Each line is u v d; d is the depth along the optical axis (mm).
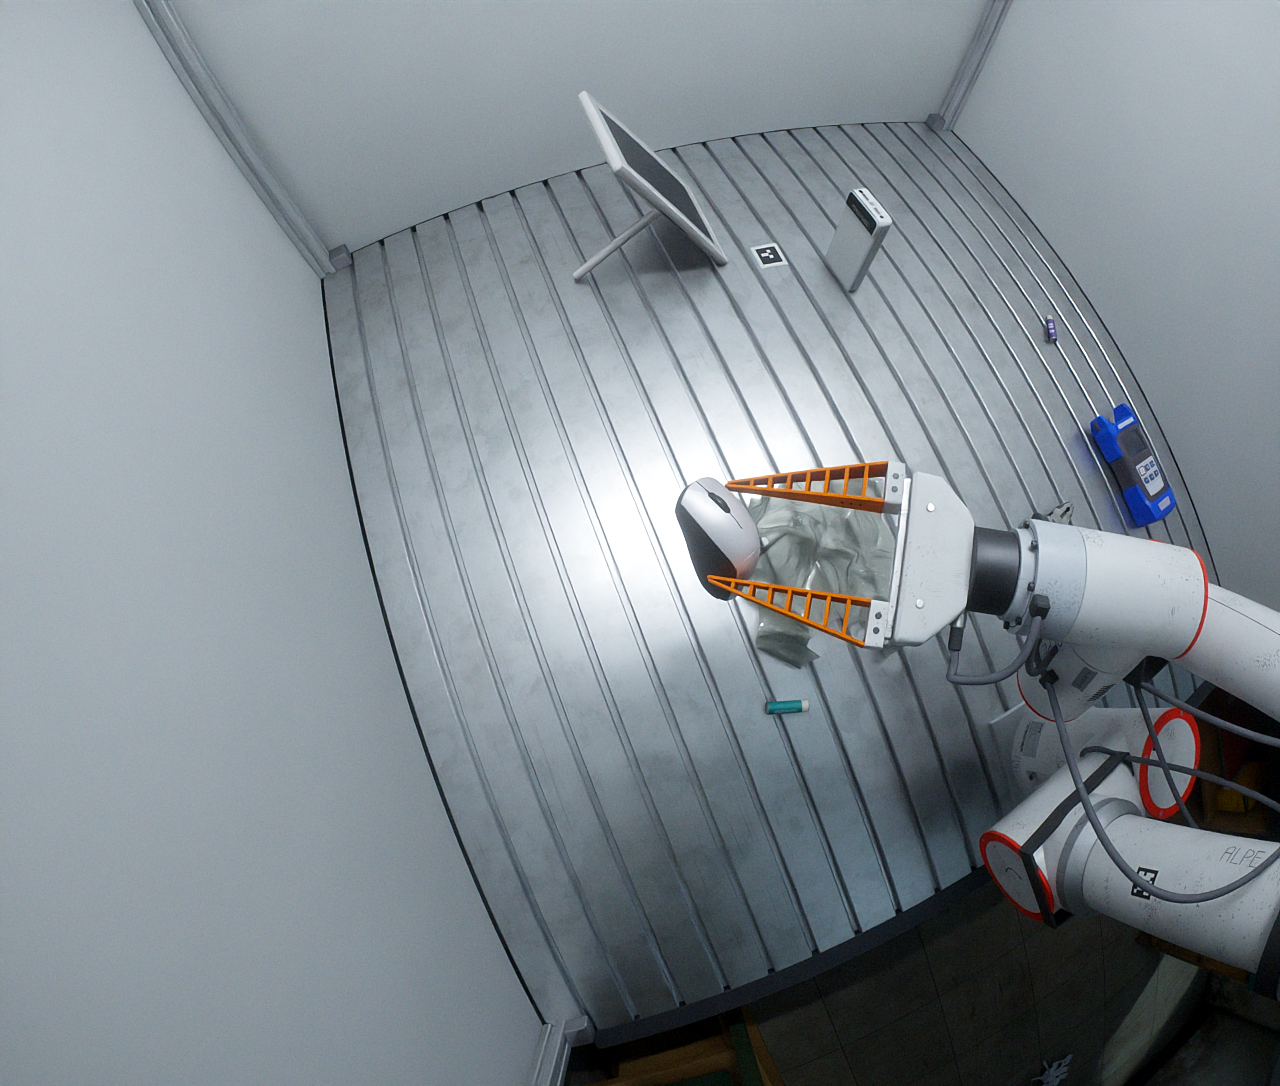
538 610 630
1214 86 210
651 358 695
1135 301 628
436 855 510
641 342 700
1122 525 651
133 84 217
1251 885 146
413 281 730
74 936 108
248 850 265
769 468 662
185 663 277
